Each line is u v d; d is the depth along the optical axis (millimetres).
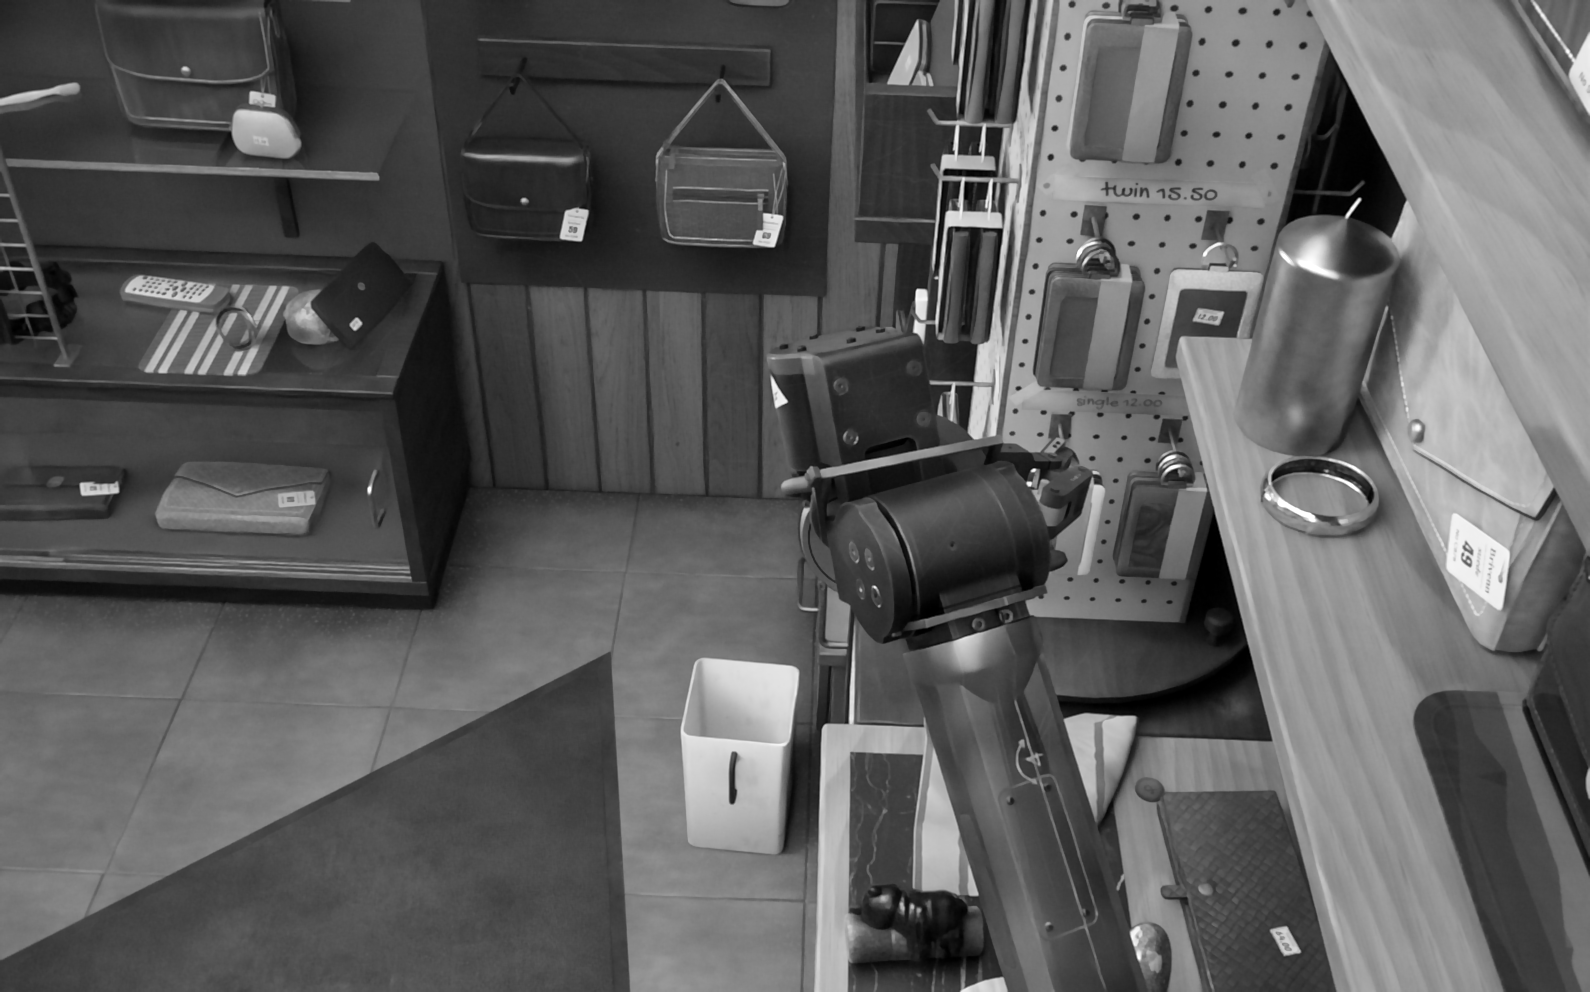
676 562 2812
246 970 2162
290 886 2267
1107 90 1155
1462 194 643
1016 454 822
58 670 2578
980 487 632
